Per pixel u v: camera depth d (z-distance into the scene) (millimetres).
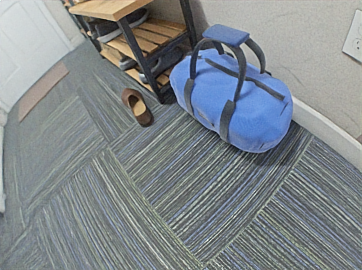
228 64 495
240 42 335
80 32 1471
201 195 541
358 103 320
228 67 483
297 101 515
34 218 634
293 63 436
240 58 346
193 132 669
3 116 1226
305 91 467
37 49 1269
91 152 745
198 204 529
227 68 477
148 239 503
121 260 480
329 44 301
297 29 348
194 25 658
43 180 738
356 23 205
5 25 906
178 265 441
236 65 487
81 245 530
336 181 430
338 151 468
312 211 415
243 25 481
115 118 813
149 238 504
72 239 549
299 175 484
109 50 996
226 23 527
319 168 472
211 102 467
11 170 860
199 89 489
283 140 559
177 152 642
